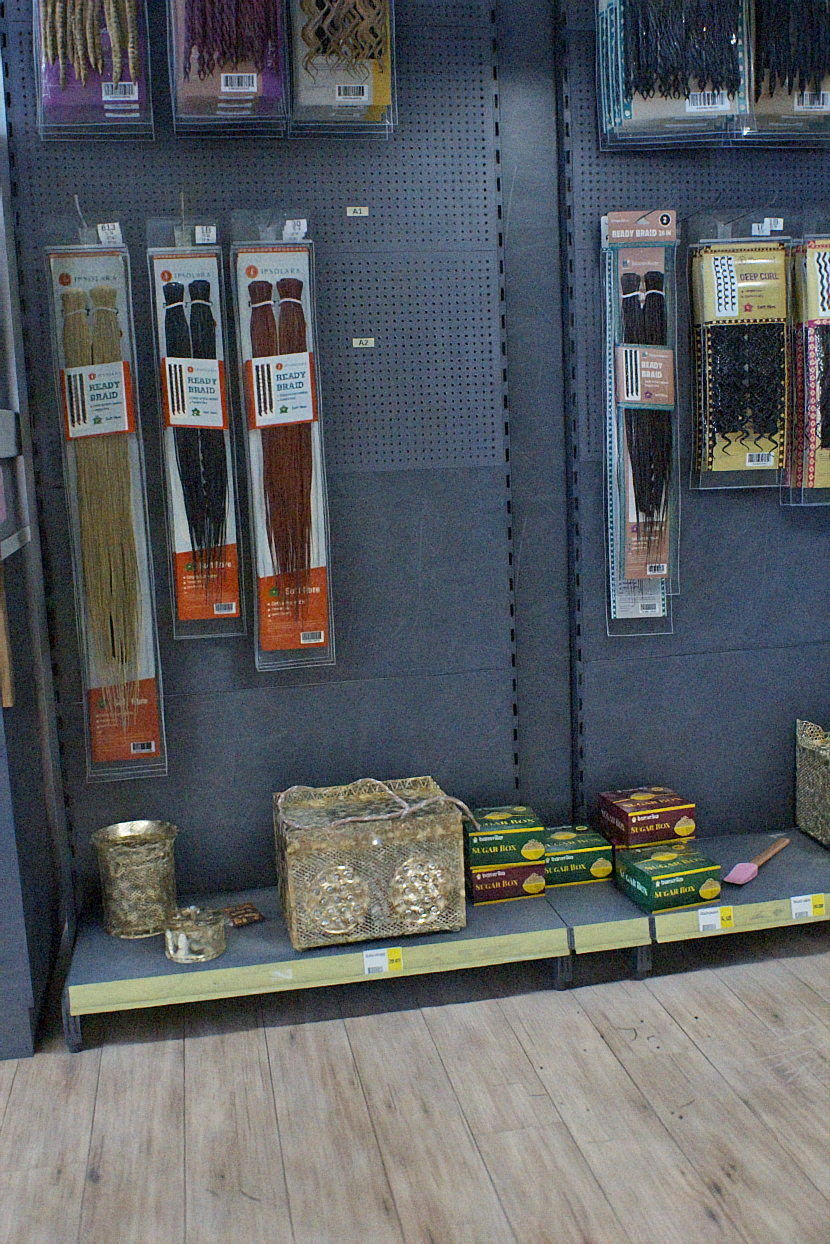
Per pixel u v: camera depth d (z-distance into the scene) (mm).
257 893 2295
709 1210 1523
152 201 2095
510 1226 1513
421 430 2248
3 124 2092
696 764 2461
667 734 2438
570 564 2368
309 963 1989
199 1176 1641
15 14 2005
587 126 2222
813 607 2459
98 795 2234
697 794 2472
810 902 2153
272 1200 1583
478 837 2177
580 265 2259
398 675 2311
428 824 2034
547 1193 1575
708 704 2446
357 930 2033
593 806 2431
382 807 2168
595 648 2380
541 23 2206
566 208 2239
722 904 2150
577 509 2389
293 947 2017
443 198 2191
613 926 2086
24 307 2124
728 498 2387
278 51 1953
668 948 2299
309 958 1996
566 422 2328
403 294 2204
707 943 2313
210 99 1987
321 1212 1554
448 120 2172
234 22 1912
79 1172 1657
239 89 1954
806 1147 1646
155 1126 1766
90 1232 1527
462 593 2311
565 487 2350
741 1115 1732
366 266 2183
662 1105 1768
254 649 2249
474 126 2182
